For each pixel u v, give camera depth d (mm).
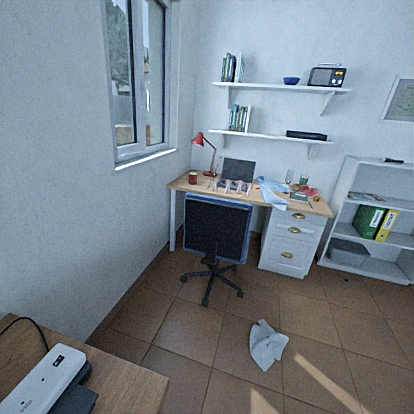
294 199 1795
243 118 1984
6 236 732
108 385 600
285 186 2156
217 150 2349
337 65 1788
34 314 893
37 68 725
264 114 2083
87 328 1244
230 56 1830
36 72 725
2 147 672
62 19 774
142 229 1660
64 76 822
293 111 2003
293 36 1802
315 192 2045
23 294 830
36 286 877
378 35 1651
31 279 850
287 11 1754
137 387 601
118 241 1379
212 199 1288
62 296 1019
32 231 817
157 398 581
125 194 1355
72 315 1107
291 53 1848
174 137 1973
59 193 898
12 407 484
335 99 1877
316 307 1707
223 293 1766
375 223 1873
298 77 1896
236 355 1319
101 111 1034
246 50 1934
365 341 1471
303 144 2081
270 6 1773
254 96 2051
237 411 1070
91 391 555
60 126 845
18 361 637
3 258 736
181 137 2066
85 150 986
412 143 1834
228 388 1157
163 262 2064
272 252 1919
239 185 1822
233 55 1821
